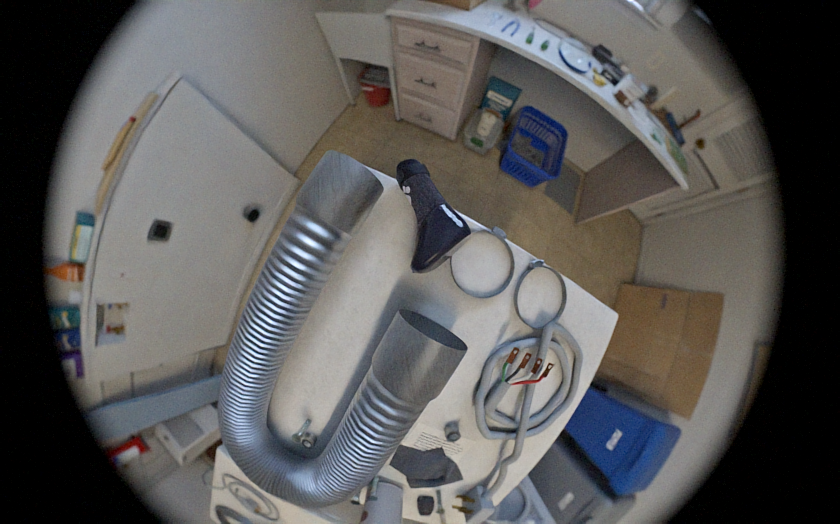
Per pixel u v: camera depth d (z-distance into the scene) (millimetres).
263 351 208
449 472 239
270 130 968
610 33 431
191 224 673
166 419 546
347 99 1431
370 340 293
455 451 261
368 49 830
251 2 363
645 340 858
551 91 981
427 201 267
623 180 895
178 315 709
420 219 271
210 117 530
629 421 526
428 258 243
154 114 302
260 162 944
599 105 833
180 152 479
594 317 293
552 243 1308
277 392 276
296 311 227
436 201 264
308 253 219
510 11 548
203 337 940
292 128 1121
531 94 1098
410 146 1410
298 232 214
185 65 334
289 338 236
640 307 1004
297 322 238
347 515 256
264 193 1097
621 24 354
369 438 182
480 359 288
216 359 1173
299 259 215
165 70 274
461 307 300
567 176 1385
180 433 603
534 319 296
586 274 1274
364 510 184
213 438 833
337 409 275
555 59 489
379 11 838
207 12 257
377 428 183
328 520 222
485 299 302
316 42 814
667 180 547
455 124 1144
